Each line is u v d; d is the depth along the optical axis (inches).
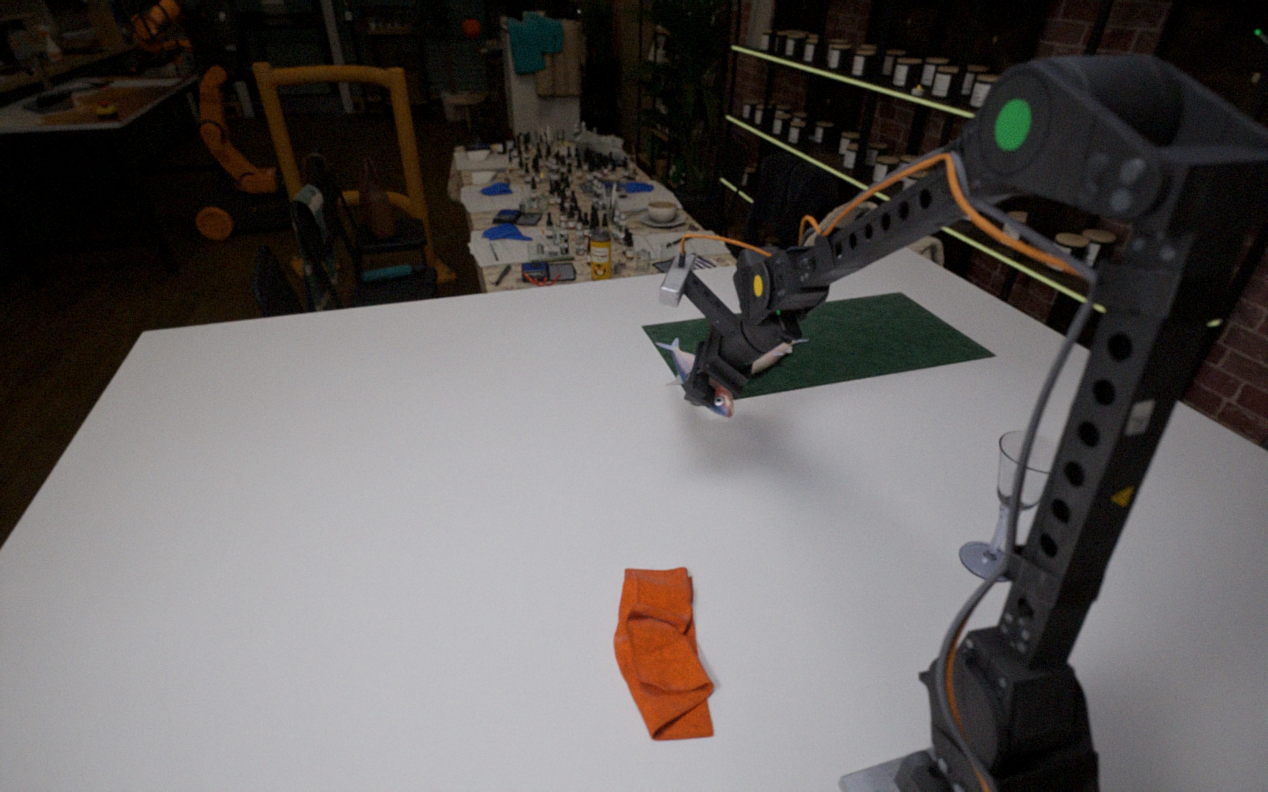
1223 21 61.51
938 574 31.29
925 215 19.54
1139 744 24.57
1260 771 23.78
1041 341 50.58
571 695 26.00
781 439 39.98
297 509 34.58
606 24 247.04
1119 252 75.12
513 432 40.33
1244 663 27.45
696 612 29.35
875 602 29.89
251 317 131.15
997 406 43.14
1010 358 48.37
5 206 133.19
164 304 135.67
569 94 217.13
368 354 48.05
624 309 54.56
